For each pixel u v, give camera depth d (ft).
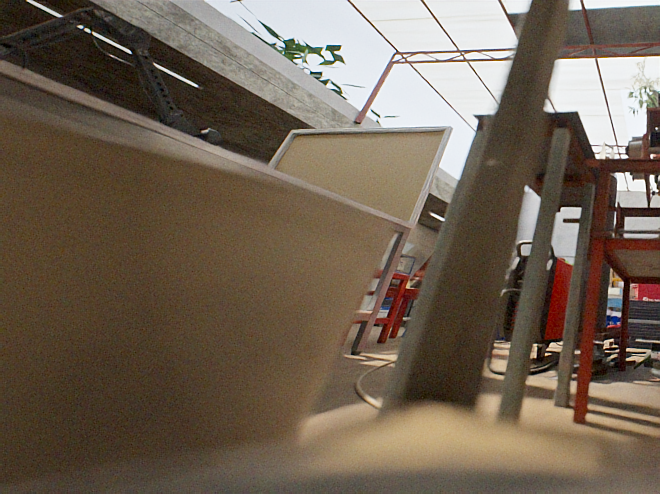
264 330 0.725
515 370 1.902
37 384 0.489
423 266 9.197
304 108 13.079
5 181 0.503
